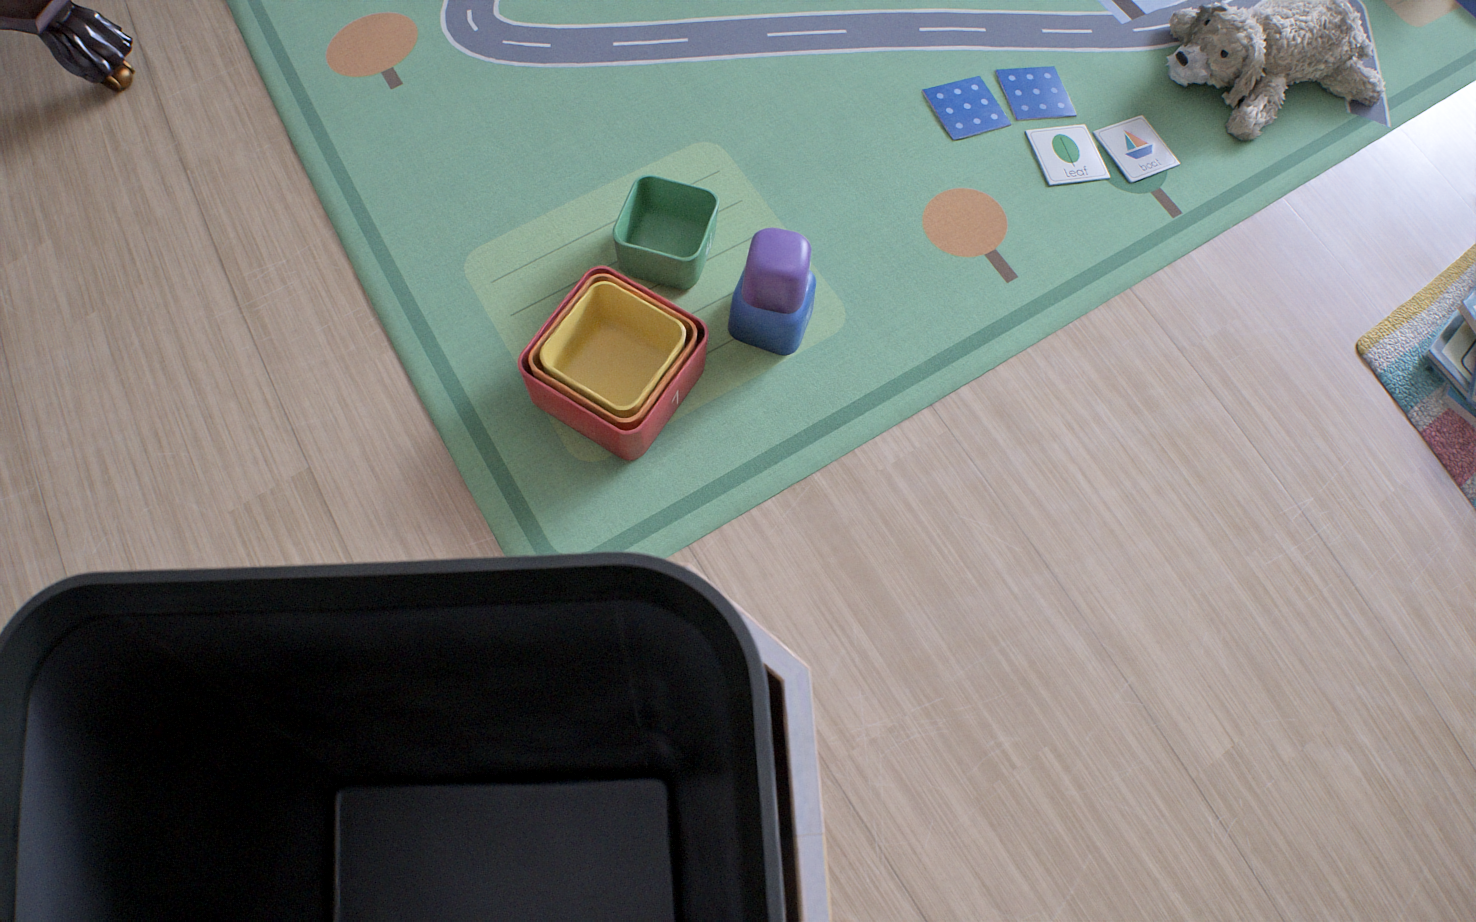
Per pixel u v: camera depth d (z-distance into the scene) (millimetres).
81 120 805
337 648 340
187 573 294
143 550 661
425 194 768
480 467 686
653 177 725
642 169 780
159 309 732
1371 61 867
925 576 669
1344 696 642
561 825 533
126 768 345
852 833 608
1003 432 709
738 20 843
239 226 761
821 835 322
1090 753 627
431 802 535
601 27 837
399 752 479
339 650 342
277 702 397
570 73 816
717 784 341
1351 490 700
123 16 854
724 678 300
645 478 686
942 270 752
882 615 659
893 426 708
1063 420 714
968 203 776
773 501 686
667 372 657
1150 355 736
